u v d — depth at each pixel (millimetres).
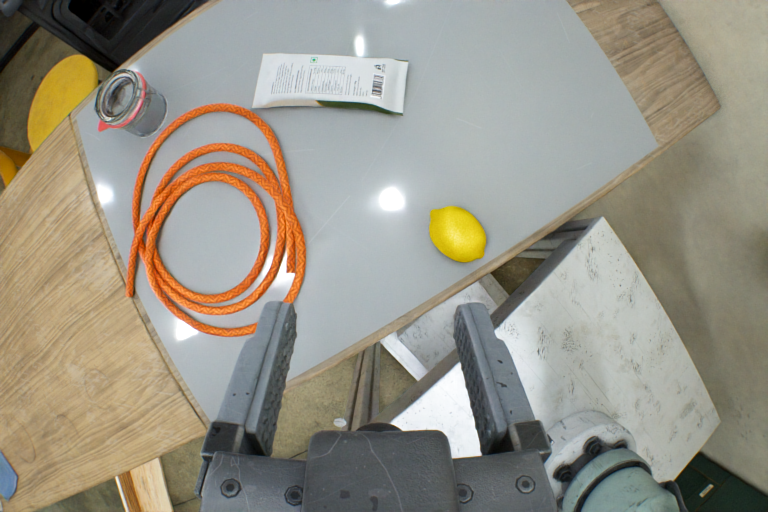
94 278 397
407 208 413
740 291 576
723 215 555
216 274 403
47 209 392
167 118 399
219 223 403
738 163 464
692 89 437
